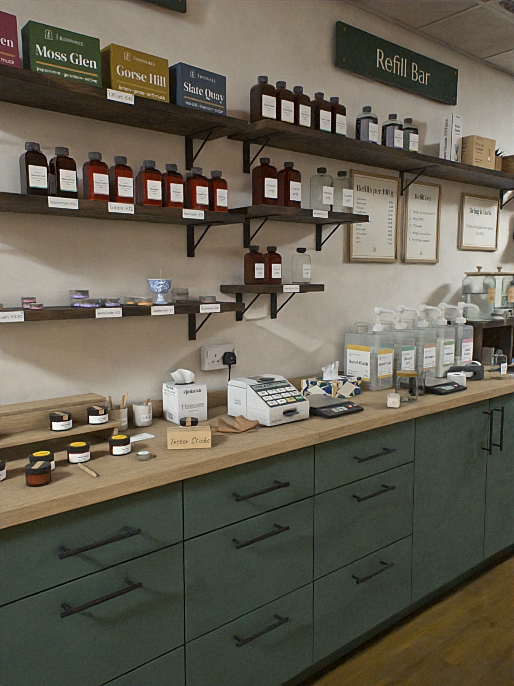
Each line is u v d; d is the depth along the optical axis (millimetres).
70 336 1828
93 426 1676
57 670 1365
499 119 3368
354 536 2040
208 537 1618
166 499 1517
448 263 3169
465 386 2597
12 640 1290
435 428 2315
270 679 1828
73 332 1833
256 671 1785
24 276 1722
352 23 2521
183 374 2008
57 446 1696
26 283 1728
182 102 1840
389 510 2162
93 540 1393
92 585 1402
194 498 1575
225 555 1664
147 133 1939
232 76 2141
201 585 1617
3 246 1678
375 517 2110
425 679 2044
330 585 1978
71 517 1351
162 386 2062
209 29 2060
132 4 1869
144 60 1751
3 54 1502
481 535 2631
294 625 1878
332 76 2472
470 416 2482
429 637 2276
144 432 1843
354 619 2080
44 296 1765
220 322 2203
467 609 2467
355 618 2083
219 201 1944
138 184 1879
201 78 1883
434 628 2334
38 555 1309
